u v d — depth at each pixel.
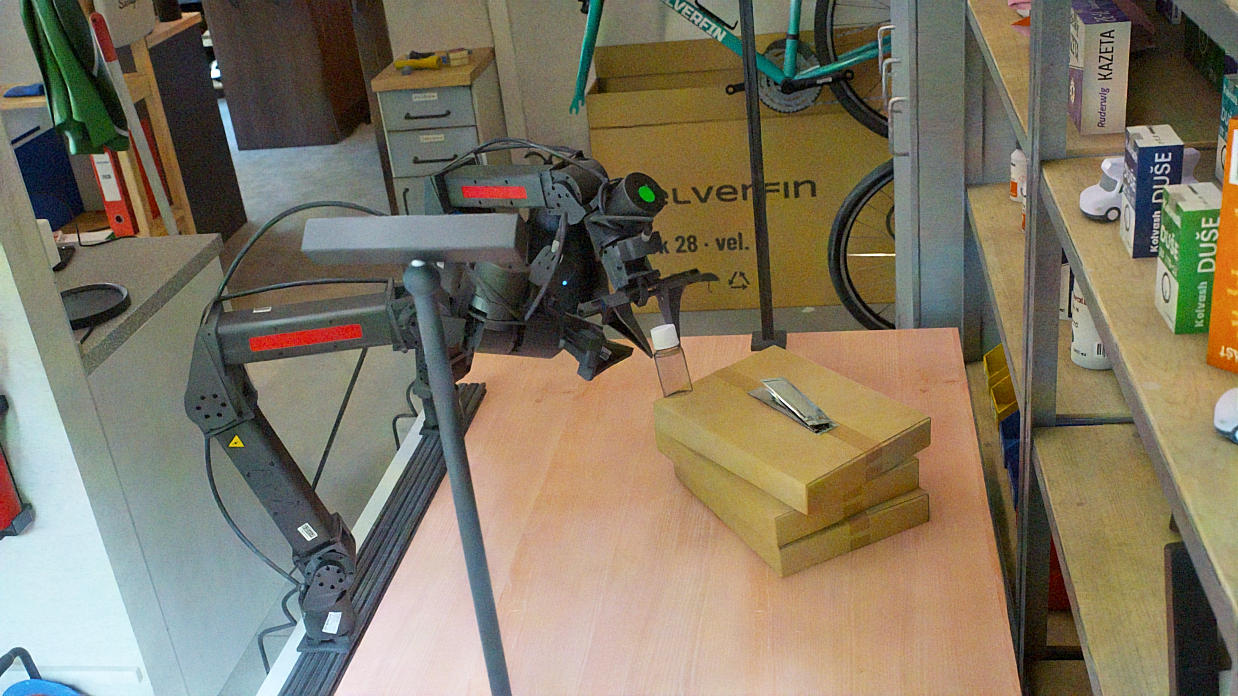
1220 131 1.423
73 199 4.632
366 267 5.024
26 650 2.527
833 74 3.692
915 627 1.593
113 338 2.481
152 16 4.328
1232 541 0.862
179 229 4.576
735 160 4.088
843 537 1.727
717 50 4.141
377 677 1.618
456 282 1.948
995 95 2.487
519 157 4.380
